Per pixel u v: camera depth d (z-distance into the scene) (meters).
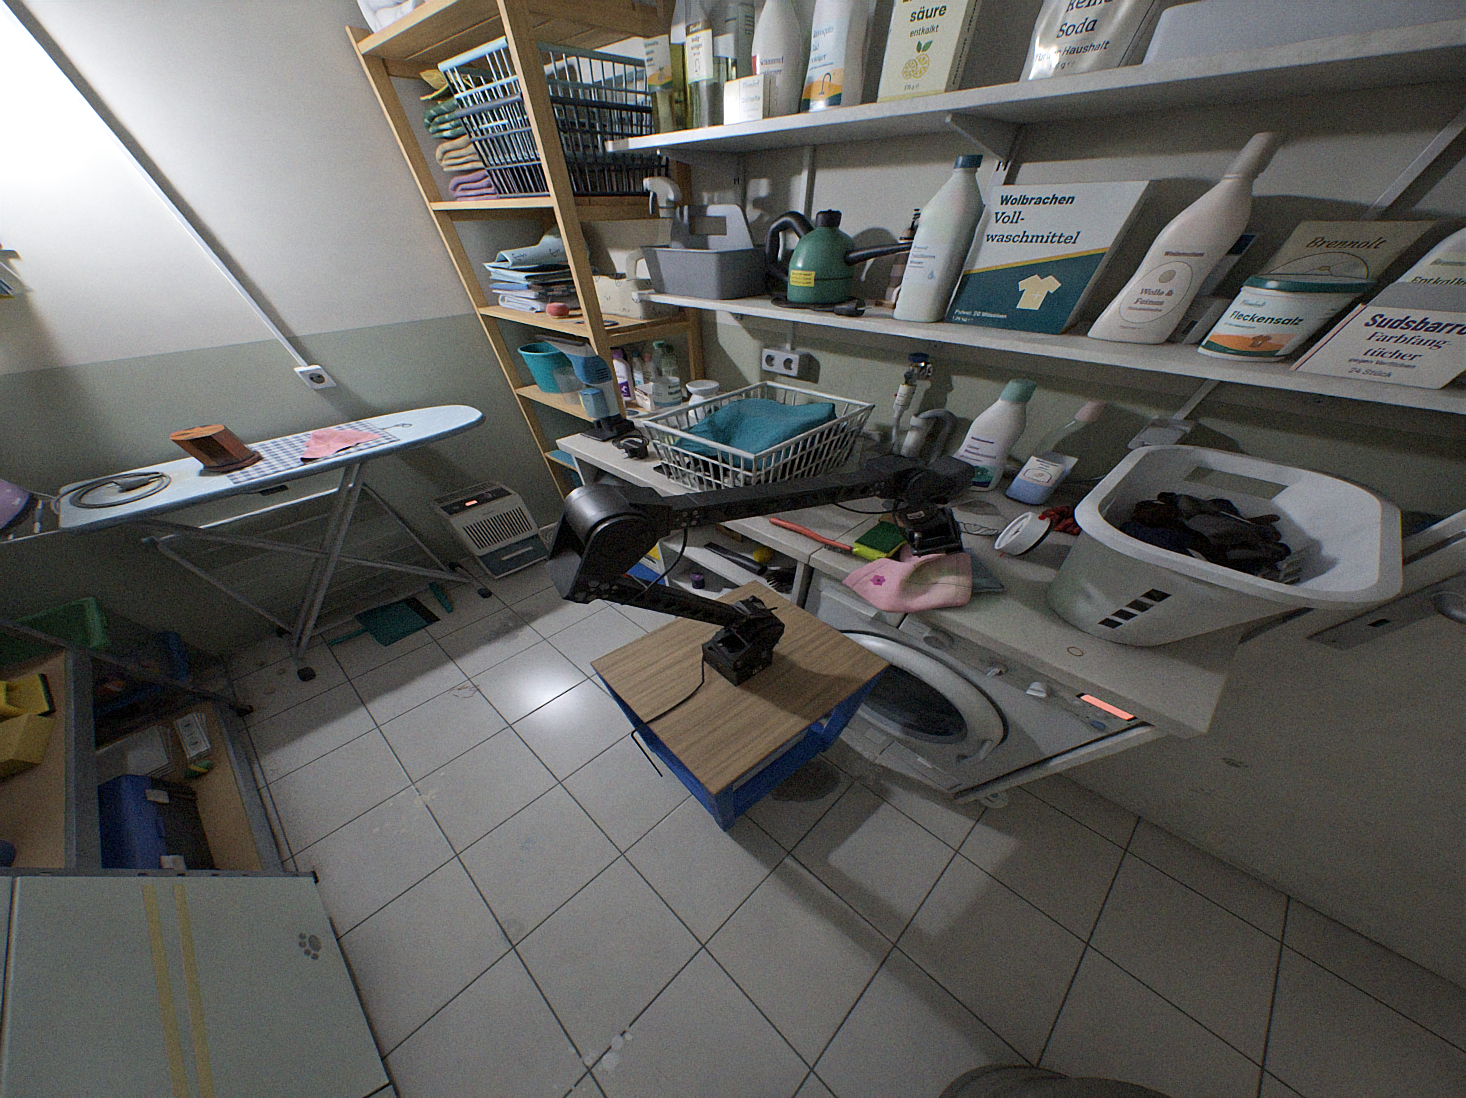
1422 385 0.494
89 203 0.957
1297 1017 0.900
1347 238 0.556
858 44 0.643
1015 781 0.950
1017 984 0.944
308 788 1.291
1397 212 0.550
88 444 1.164
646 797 1.256
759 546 1.337
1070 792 1.248
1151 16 0.486
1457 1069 0.843
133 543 1.340
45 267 0.970
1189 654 0.644
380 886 1.100
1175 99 0.539
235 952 0.760
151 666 1.353
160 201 1.011
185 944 0.708
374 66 1.067
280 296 1.222
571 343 1.025
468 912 1.056
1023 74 0.567
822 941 1.005
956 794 1.238
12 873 0.651
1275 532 0.652
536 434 1.943
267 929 0.841
